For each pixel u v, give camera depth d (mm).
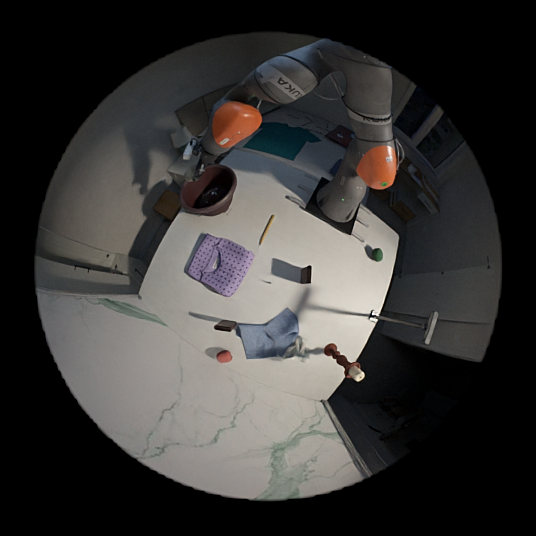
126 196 852
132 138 499
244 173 753
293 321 615
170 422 156
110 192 640
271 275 667
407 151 867
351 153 356
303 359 602
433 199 860
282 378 590
